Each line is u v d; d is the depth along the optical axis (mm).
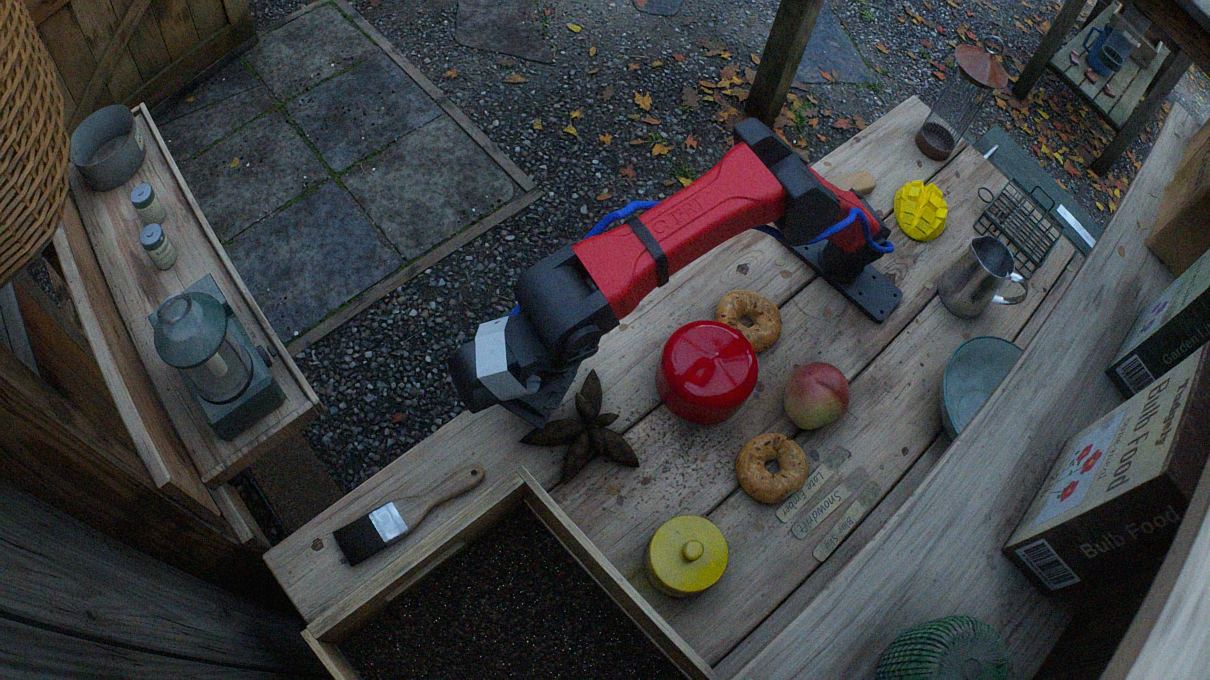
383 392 1800
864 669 430
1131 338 547
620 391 921
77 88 1789
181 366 612
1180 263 609
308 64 2295
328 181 2080
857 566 463
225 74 2260
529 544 757
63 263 676
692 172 2200
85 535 506
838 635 440
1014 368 547
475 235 2026
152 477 588
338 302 1898
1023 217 1073
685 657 643
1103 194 2419
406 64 2316
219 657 635
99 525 550
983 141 1548
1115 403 539
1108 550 375
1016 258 1087
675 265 654
